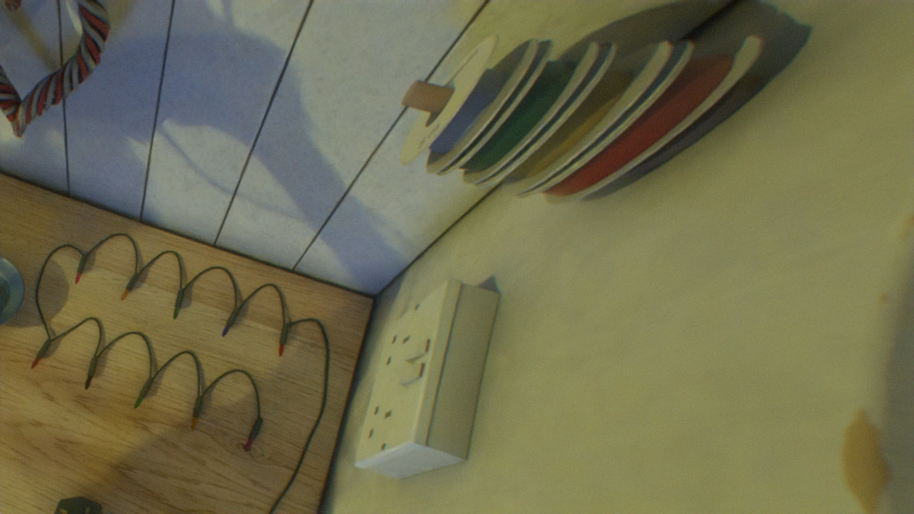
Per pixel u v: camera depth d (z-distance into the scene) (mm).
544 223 420
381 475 493
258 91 500
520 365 371
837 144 300
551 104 347
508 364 383
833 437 241
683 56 343
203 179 619
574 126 351
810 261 275
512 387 369
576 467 302
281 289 681
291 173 566
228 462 604
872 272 261
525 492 324
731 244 301
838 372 249
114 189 692
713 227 312
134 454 605
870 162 287
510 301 412
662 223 335
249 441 613
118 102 569
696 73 344
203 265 692
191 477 597
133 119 581
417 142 383
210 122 548
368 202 564
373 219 581
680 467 265
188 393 631
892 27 321
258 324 664
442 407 395
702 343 283
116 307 669
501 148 360
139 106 564
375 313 675
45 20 521
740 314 280
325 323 665
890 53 313
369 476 516
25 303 669
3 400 625
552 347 352
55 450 605
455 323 418
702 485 257
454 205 534
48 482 593
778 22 368
